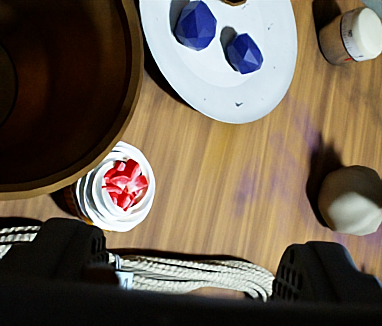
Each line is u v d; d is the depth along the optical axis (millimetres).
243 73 468
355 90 616
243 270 442
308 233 541
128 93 252
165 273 387
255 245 488
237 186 476
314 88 561
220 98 451
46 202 356
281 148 519
